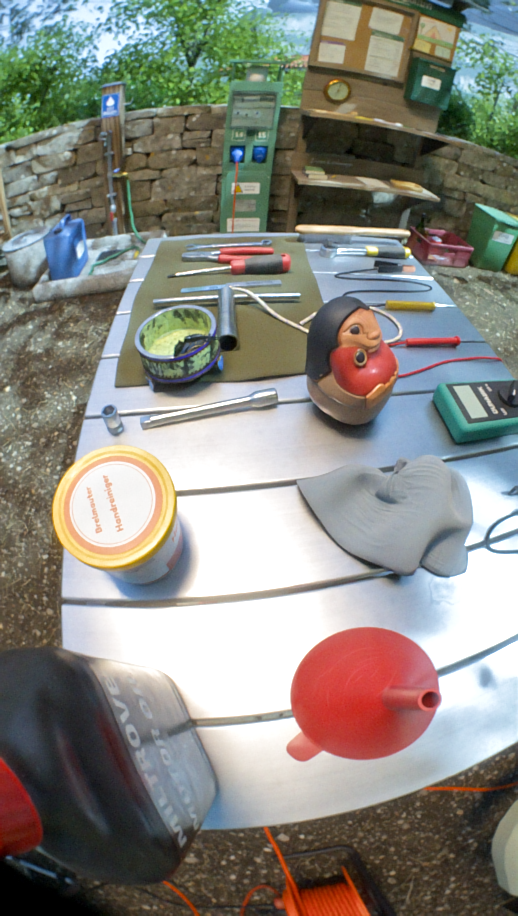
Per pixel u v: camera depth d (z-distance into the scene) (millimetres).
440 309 612
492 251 2413
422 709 119
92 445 318
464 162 2235
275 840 345
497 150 3843
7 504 782
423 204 2458
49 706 59
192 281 550
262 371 423
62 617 199
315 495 308
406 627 255
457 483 324
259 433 369
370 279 640
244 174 1712
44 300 1472
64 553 237
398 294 621
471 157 2192
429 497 286
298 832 372
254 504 314
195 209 2096
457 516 283
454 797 455
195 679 199
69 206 1725
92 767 52
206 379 405
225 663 213
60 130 1313
